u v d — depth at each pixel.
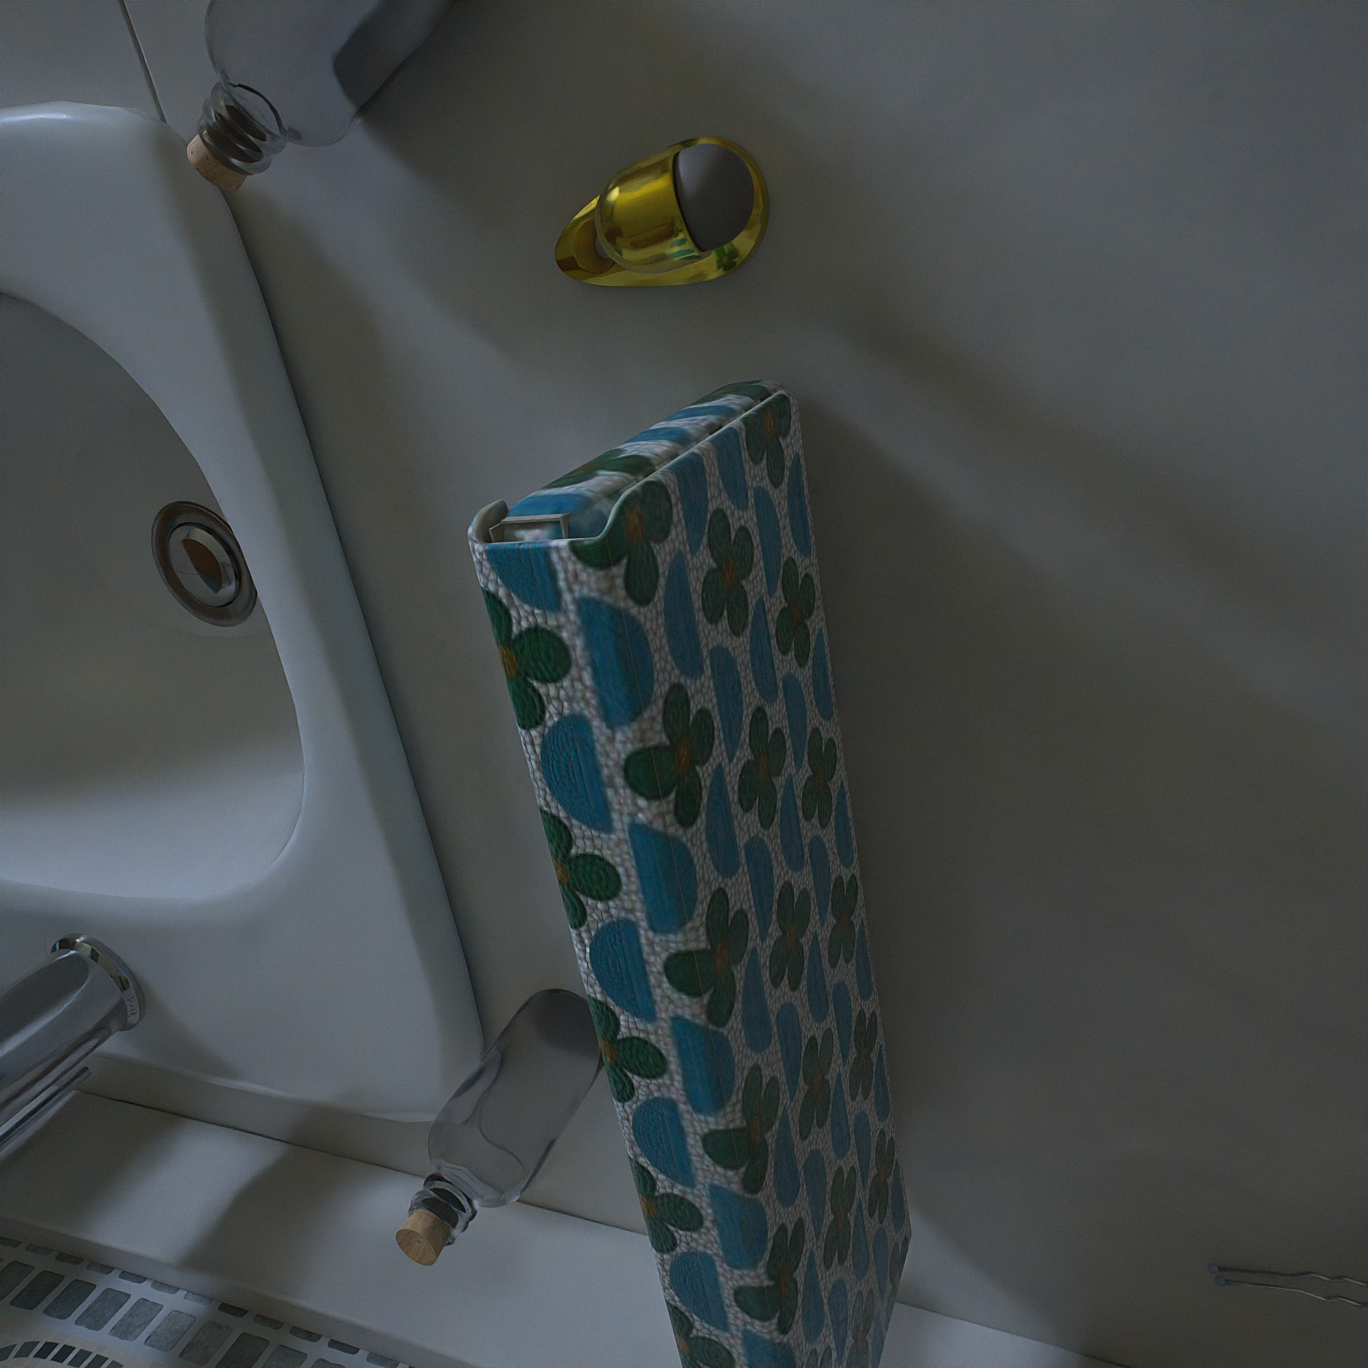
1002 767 0.307
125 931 0.492
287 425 0.341
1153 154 0.233
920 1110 0.373
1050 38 0.232
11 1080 0.458
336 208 0.316
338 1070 0.472
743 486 0.228
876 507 0.289
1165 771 0.289
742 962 0.229
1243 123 0.225
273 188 0.321
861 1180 0.309
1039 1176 0.365
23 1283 0.524
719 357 0.289
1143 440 0.257
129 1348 0.481
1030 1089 0.351
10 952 0.541
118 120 0.315
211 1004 0.489
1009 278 0.254
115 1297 0.505
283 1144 0.547
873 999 0.320
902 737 0.315
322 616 0.363
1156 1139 0.340
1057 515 0.272
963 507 0.280
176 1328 0.484
